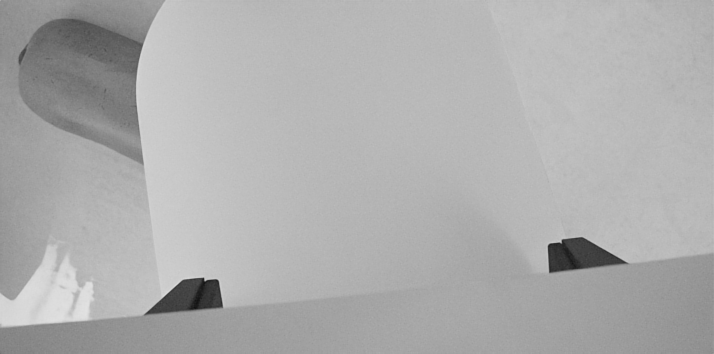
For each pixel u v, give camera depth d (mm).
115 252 537
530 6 445
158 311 129
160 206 192
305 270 147
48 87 446
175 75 209
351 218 152
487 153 172
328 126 170
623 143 465
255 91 184
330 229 151
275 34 195
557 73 456
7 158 523
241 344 60
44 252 546
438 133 170
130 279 543
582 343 56
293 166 164
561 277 65
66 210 531
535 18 447
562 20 445
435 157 165
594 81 454
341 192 157
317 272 146
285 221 156
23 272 554
